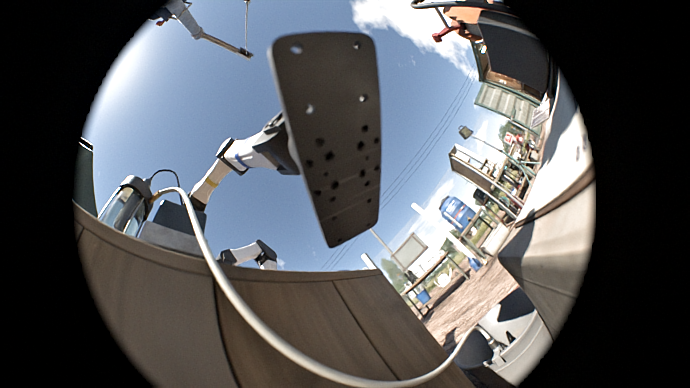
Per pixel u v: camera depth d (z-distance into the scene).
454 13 0.102
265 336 0.074
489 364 0.075
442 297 2.635
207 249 0.108
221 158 0.319
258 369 0.057
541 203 0.060
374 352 0.118
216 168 0.383
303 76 0.072
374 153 0.130
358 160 0.127
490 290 0.778
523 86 1.370
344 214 0.158
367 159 0.132
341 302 0.169
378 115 0.109
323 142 0.105
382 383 0.061
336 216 0.156
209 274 0.098
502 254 0.128
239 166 0.319
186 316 0.055
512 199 1.257
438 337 0.856
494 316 0.230
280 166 0.230
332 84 0.082
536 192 0.085
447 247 42.193
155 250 0.069
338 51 0.069
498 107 2.326
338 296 0.176
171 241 0.143
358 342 0.124
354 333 0.134
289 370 0.068
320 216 0.144
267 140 0.164
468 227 2.164
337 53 0.069
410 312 0.228
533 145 1.361
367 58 0.077
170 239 0.144
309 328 0.114
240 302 0.085
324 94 0.084
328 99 0.087
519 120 1.834
